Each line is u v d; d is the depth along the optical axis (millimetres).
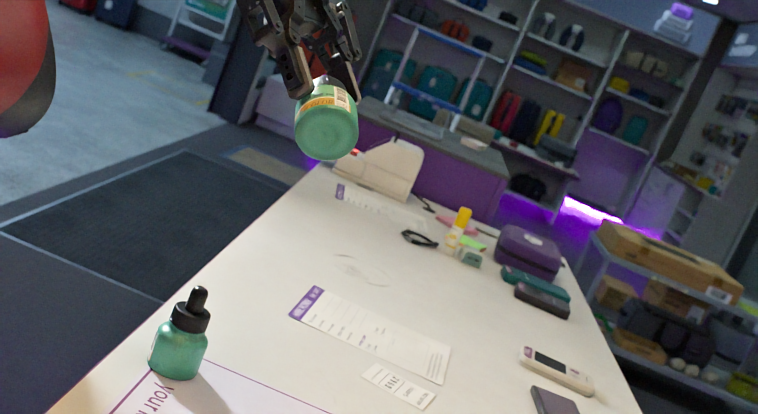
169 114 6453
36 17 881
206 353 895
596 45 10455
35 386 2413
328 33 741
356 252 1472
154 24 9817
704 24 9893
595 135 10649
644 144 10614
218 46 8368
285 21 692
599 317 4942
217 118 7038
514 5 10459
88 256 3396
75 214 3765
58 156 4441
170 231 4044
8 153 4176
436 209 2106
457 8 10527
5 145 4270
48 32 898
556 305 1602
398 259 1537
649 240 4787
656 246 4668
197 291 814
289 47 682
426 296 1394
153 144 5435
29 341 2626
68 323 2828
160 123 6058
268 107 7417
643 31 9971
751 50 9075
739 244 8061
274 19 670
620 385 1359
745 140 8666
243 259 1212
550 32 10156
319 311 1136
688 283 4513
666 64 10081
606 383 1340
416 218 1913
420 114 10457
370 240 1583
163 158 5210
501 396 1112
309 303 1148
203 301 818
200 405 792
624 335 4809
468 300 1469
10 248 3187
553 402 1130
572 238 8454
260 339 982
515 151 8464
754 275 8229
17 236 3310
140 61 8143
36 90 865
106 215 3906
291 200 1629
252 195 5228
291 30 684
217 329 961
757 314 4632
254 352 943
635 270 4497
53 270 3156
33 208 3642
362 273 1373
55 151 4500
